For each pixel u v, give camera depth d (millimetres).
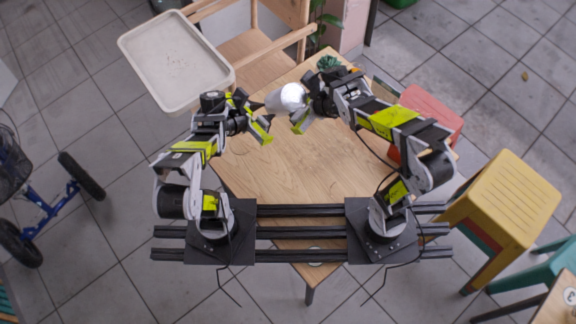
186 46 1345
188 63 1303
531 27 2426
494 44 2336
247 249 988
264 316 1605
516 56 2283
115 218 1851
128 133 2099
